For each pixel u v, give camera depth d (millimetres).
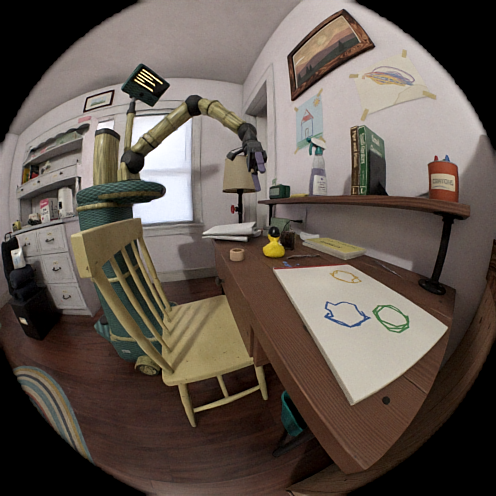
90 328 803
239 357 398
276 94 823
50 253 668
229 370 367
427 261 258
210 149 1533
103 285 200
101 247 223
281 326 173
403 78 148
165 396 513
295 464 216
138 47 489
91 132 850
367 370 91
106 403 350
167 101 1189
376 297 199
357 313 171
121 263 561
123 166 488
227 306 650
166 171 1450
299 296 223
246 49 814
